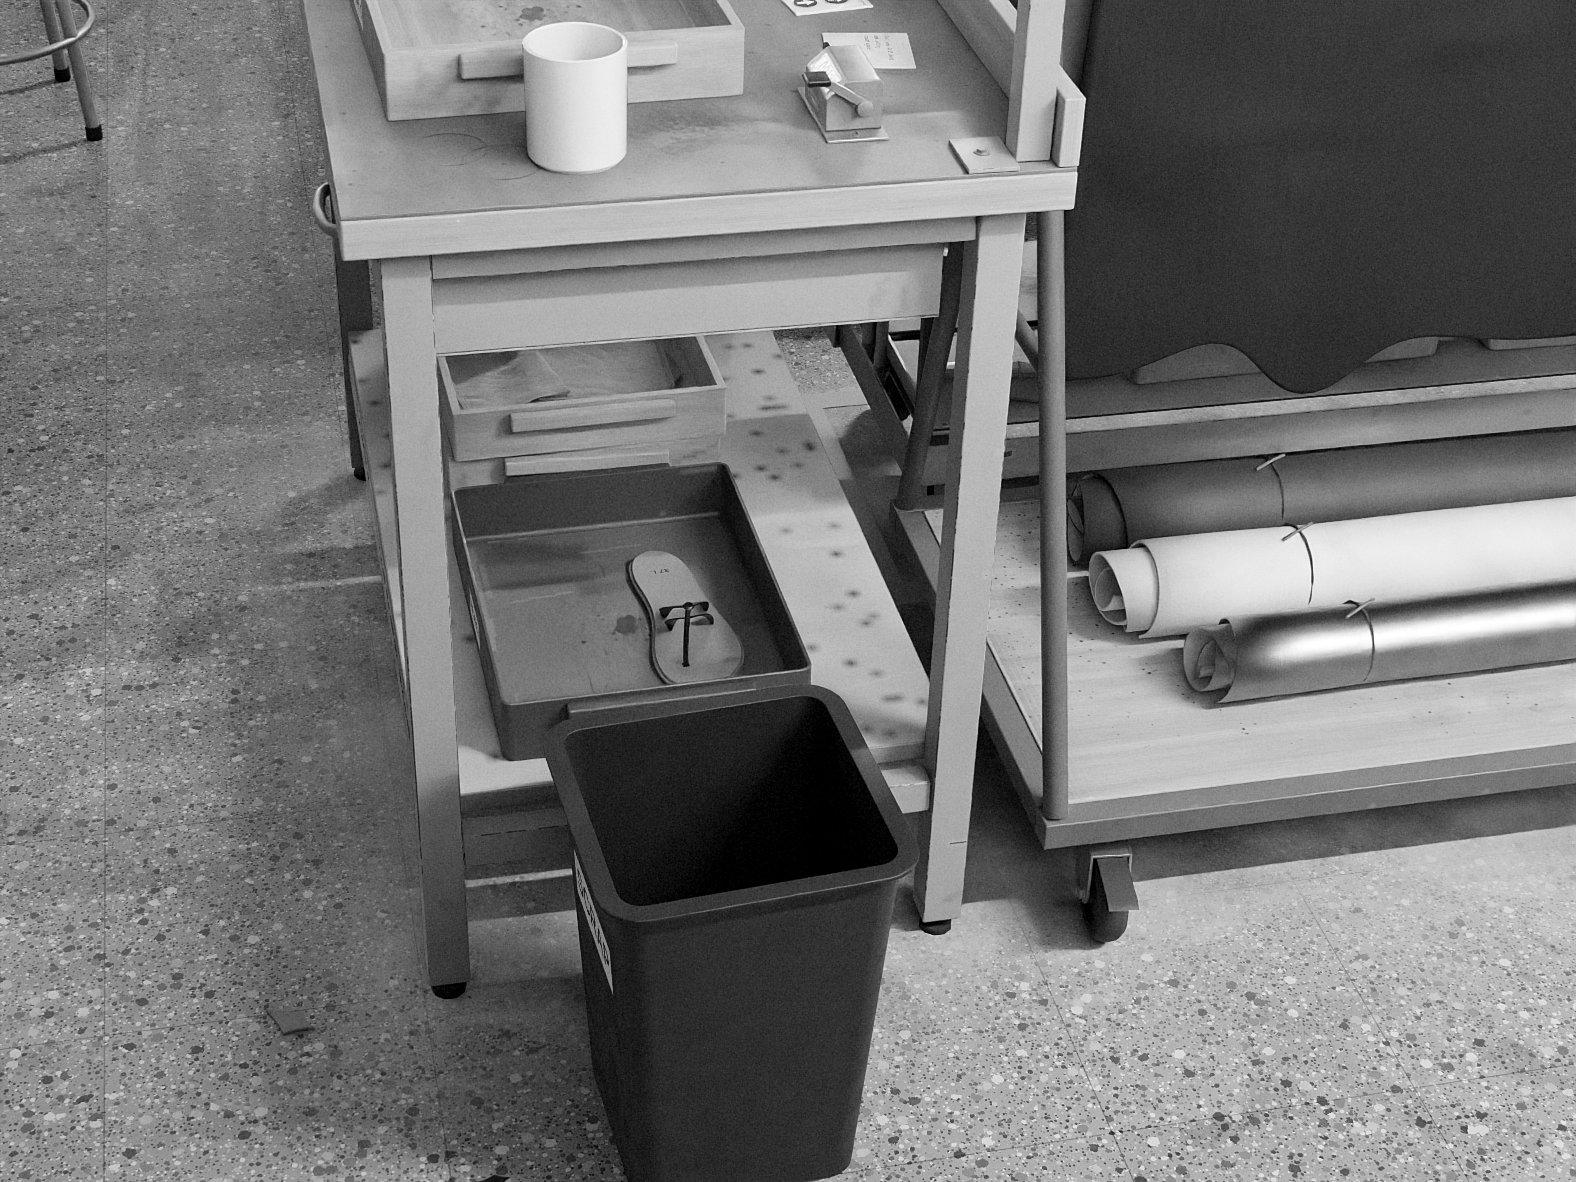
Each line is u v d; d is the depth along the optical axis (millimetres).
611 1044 2146
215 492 3137
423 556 2108
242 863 2556
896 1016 2402
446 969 2375
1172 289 2386
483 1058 2338
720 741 2191
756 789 2231
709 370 2753
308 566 3007
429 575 2120
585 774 2167
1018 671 2604
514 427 2658
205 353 3429
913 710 2443
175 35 4357
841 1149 2207
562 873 2559
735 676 2362
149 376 3372
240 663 2840
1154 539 2639
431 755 2228
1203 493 2716
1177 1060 2365
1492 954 2503
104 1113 2266
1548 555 2681
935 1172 2239
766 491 2767
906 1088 2324
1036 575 2754
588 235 1940
